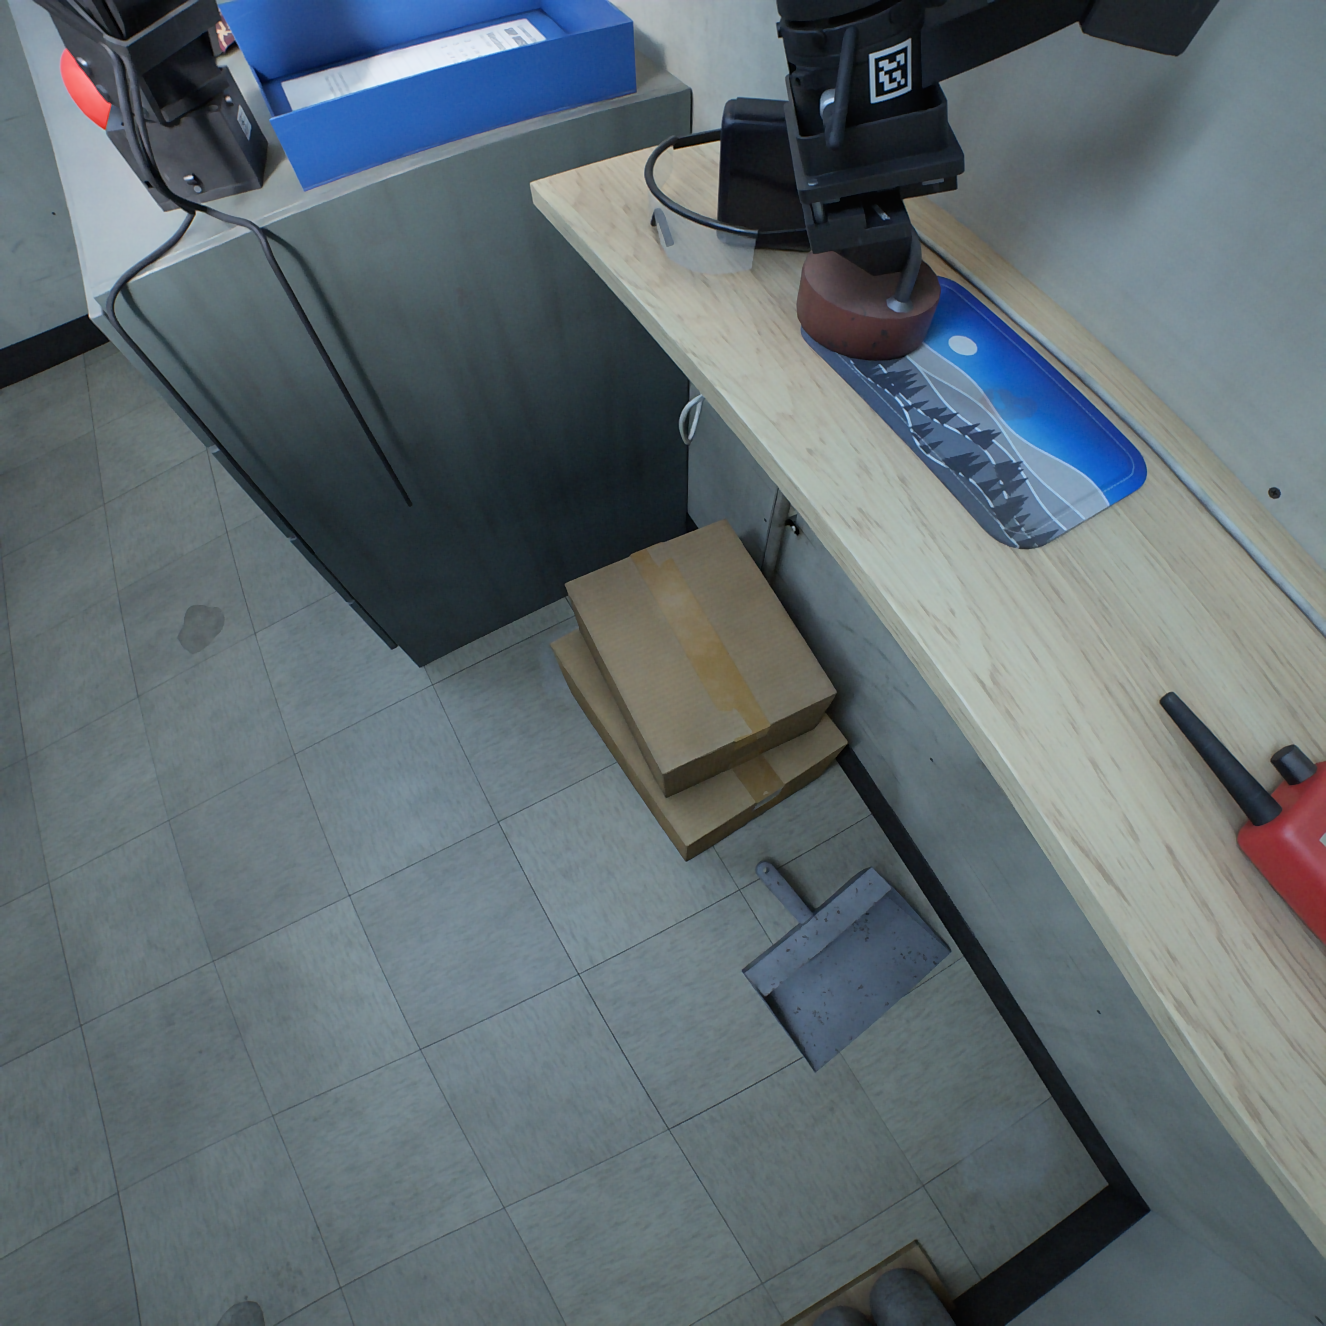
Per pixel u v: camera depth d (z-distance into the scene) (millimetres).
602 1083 1046
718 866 1181
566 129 566
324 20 585
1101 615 304
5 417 1627
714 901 1159
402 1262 930
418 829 1206
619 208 420
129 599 1393
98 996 1078
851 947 1124
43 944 1111
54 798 1220
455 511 989
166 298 516
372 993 1097
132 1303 907
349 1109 1021
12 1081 1022
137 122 417
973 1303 877
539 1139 1010
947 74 239
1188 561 316
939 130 239
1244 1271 713
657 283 388
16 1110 1006
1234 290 290
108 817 1206
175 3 419
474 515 1019
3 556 1449
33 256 1473
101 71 444
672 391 993
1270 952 245
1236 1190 646
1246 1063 229
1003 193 376
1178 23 209
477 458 917
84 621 1374
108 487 1517
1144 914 253
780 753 1009
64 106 600
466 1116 1023
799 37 229
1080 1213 933
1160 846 264
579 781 1239
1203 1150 669
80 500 1505
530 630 1348
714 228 356
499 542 1109
